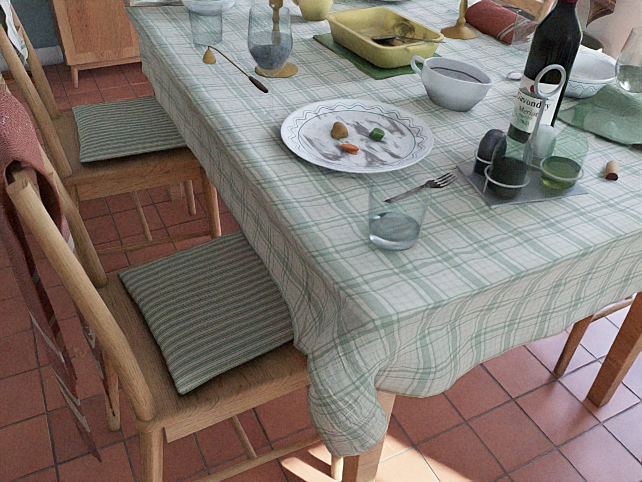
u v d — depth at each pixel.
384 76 1.230
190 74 1.186
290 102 1.123
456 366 0.819
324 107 1.073
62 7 2.615
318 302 0.844
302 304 0.881
